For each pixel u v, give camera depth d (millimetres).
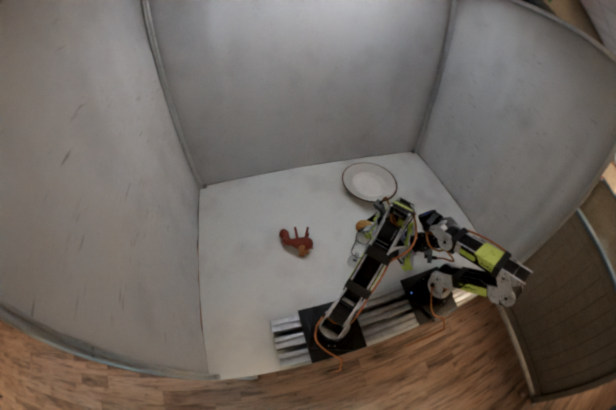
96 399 929
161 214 659
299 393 1162
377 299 802
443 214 1089
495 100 722
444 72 957
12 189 138
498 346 1202
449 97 993
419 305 766
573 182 446
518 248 757
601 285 502
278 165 1257
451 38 810
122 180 456
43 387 788
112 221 393
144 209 556
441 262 925
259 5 633
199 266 928
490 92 730
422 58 916
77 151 289
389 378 1193
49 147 214
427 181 1236
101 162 370
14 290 119
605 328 398
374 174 1208
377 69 938
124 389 1045
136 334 373
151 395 1062
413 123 1230
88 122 321
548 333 872
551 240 914
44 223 200
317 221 1069
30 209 173
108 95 389
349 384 1189
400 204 715
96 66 321
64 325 192
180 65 726
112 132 413
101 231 351
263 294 861
